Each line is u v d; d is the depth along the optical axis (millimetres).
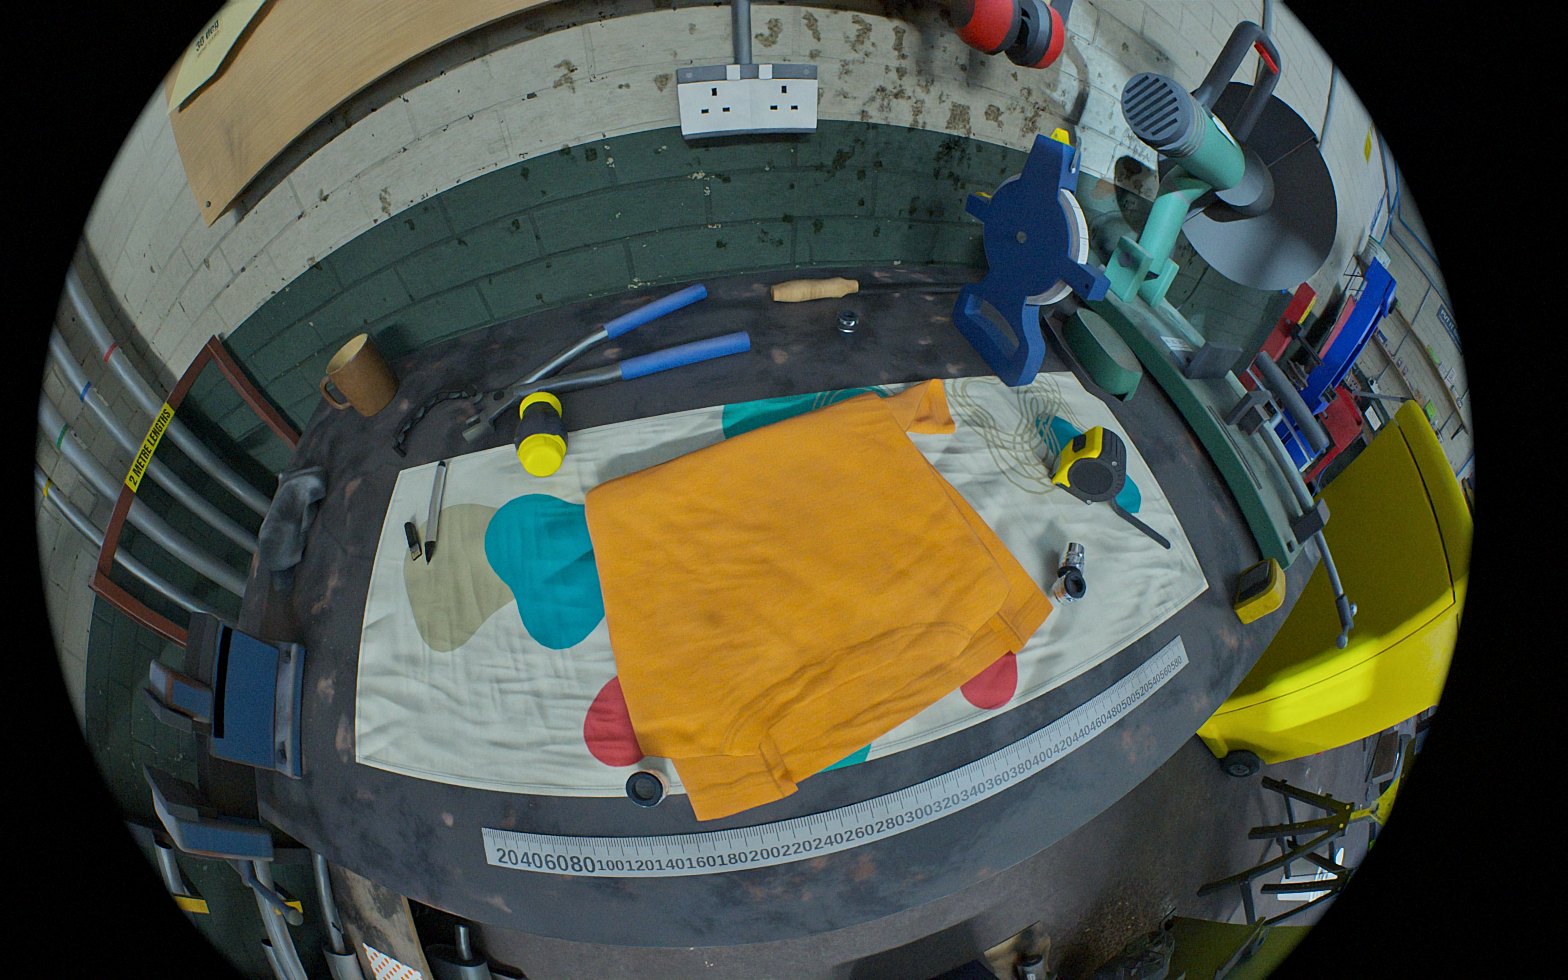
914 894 158
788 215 474
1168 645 226
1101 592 263
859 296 494
